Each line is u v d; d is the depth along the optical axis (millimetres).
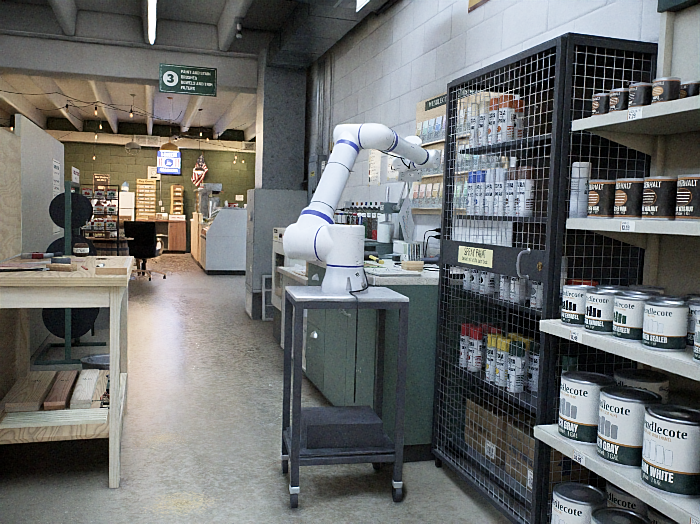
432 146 4119
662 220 1842
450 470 3119
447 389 3020
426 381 3184
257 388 4441
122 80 7542
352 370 3431
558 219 2233
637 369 2254
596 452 1976
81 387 3319
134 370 4819
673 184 1830
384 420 3138
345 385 3551
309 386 4535
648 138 2258
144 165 17049
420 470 3107
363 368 3256
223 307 8032
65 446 3267
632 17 2439
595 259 2606
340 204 6163
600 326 1962
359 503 2733
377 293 2798
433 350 3182
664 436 1700
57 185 6391
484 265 2677
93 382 3420
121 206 16360
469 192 3005
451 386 3152
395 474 2733
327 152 6472
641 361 1745
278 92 7140
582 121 2121
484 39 3522
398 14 4755
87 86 11895
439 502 2767
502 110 2565
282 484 2898
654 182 1850
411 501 2768
